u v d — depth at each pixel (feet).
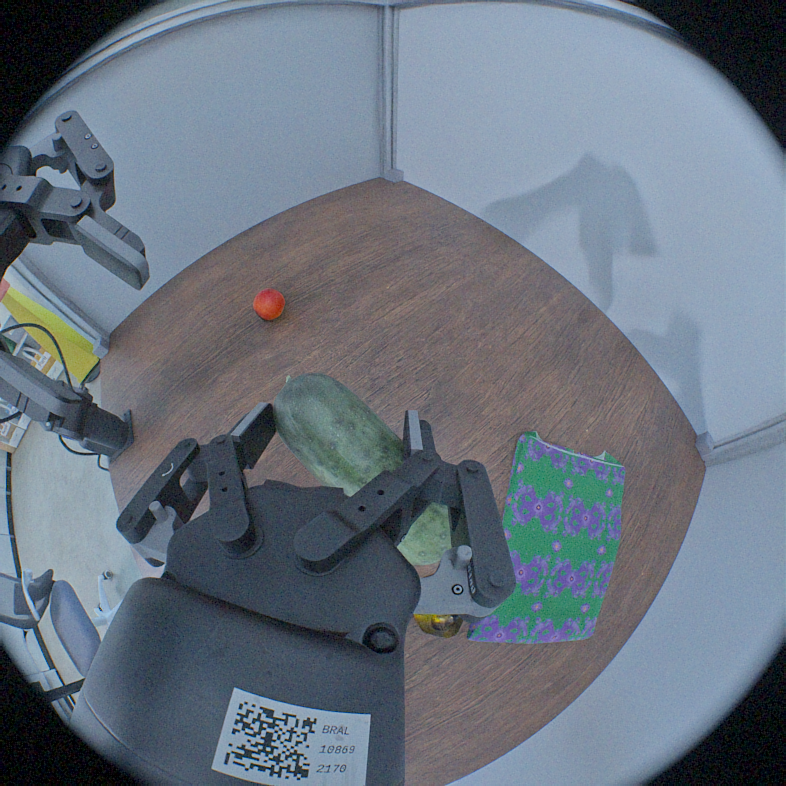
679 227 0.644
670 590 0.649
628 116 0.436
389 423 1.140
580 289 1.529
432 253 1.600
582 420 1.147
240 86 0.725
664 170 0.507
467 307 1.407
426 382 1.219
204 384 1.207
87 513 2.652
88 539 2.434
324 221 1.783
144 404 1.154
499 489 1.026
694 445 1.060
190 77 0.449
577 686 0.562
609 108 0.479
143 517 0.191
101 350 1.260
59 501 2.572
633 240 0.956
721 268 0.530
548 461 1.043
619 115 0.471
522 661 0.689
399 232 1.700
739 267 0.418
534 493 0.982
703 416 1.001
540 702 0.556
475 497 0.276
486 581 0.182
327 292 1.444
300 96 1.040
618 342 1.365
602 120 0.570
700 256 0.620
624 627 0.673
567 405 1.179
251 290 1.473
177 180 1.038
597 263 1.281
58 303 0.773
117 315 1.377
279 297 1.281
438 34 0.607
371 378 1.224
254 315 1.385
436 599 0.188
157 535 0.196
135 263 0.179
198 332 1.350
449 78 0.934
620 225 0.969
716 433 0.917
